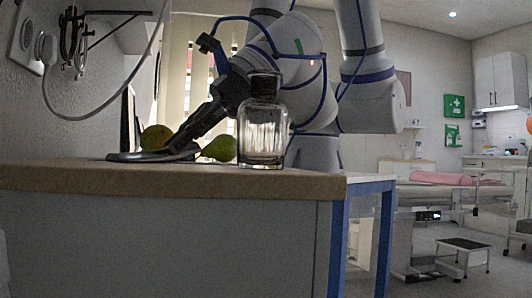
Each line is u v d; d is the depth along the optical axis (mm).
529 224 2810
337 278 955
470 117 5129
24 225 359
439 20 4536
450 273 2442
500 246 3378
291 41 681
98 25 953
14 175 353
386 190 1218
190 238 402
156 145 704
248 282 417
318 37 707
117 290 384
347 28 1006
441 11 4222
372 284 2432
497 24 4251
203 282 405
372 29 994
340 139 4649
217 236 409
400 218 2481
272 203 422
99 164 460
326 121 803
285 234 426
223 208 410
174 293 398
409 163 4458
